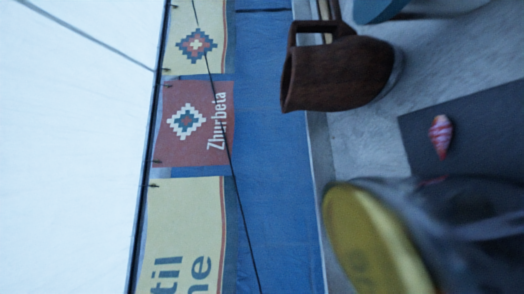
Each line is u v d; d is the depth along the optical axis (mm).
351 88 173
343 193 89
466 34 119
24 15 351
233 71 612
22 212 322
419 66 155
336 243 101
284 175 591
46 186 355
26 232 323
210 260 450
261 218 564
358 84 169
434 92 143
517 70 97
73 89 410
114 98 497
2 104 313
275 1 818
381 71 163
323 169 336
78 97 418
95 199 429
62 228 369
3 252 299
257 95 709
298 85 177
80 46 434
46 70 371
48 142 362
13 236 309
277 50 761
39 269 334
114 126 488
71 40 419
